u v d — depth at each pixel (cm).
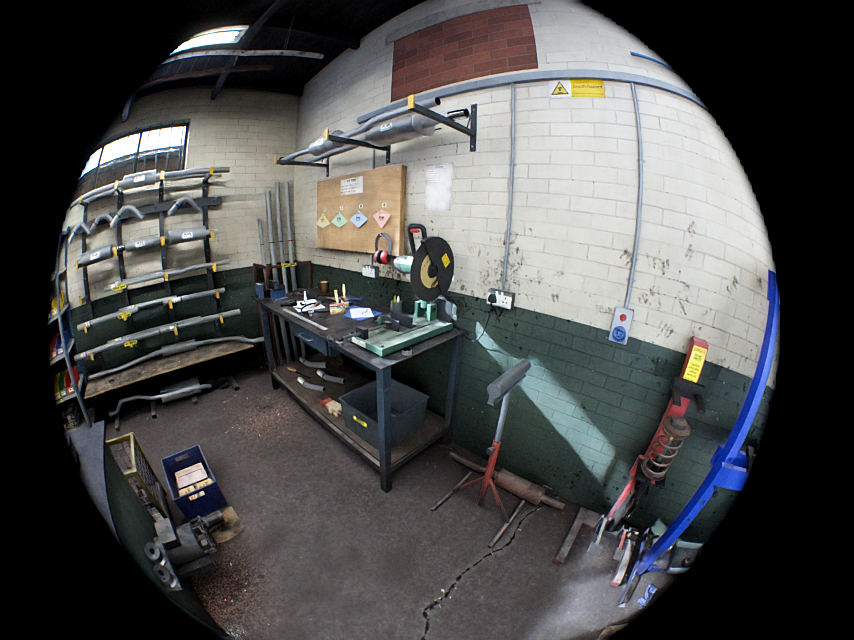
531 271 143.6
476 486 170.4
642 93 75.8
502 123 130.1
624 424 123.3
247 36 111.6
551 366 147.3
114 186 129.5
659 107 73.0
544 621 79.6
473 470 184.0
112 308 175.6
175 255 216.1
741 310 71.8
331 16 132.6
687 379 88.8
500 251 152.8
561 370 143.7
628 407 120.8
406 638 78.8
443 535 136.3
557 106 108.0
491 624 83.9
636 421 118.4
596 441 135.6
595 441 136.0
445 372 200.7
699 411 73.4
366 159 204.2
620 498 118.9
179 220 209.5
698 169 71.8
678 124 69.7
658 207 92.6
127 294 182.9
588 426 137.8
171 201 193.0
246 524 127.9
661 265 98.5
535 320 148.3
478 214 155.9
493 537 133.6
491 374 175.3
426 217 180.7
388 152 187.2
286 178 278.5
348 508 151.1
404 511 151.8
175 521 112.2
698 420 93.7
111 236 158.6
